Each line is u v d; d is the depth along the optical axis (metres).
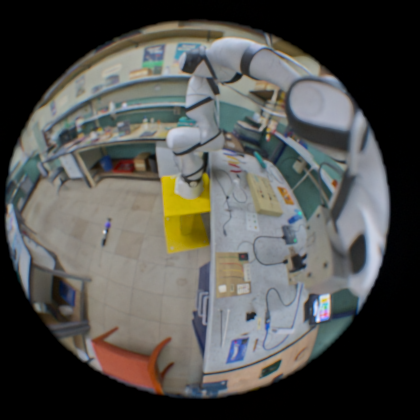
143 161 1.357
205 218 1.354
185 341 0.528
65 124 0.669
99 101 0.651
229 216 0.435
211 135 0.381
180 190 0.638
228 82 0.205
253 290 0.275
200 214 1.378
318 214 0.101
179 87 0.779
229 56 0.062
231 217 0.433
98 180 1.494
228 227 0.405
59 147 0.794
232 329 0.193
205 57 0.096
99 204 1.232
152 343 0.455
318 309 0.135
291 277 0.276
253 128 0.920
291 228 0.406
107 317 0.501
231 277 0.295
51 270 0.232
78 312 0.312
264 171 0.721
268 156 0.857
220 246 0.358
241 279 0.292
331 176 0.303
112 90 0.614
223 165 0.657
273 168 0.799
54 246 0.667
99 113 0.762
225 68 0.140
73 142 0.782
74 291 0.426
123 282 0.788
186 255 1.067
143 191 1.471
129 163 1.581
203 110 0.299
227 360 0.107
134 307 0.667
